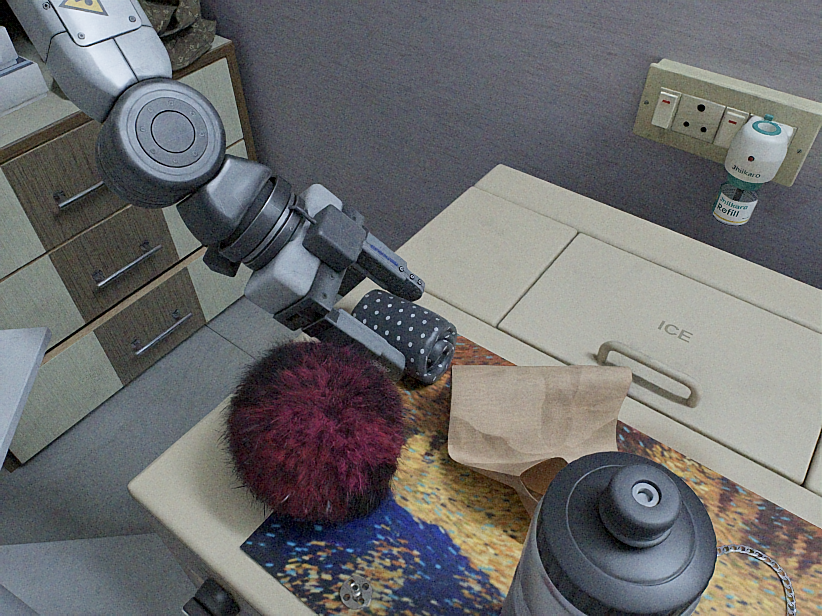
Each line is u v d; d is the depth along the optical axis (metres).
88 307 1.071
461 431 0.452
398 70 0.922
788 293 0.590
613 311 0.577
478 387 0.447
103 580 0.944
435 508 0.441
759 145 0.578
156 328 1.197
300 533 0.429
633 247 0.638
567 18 0.719
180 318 1.210
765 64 0.620
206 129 0.397
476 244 0.644
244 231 0.419
